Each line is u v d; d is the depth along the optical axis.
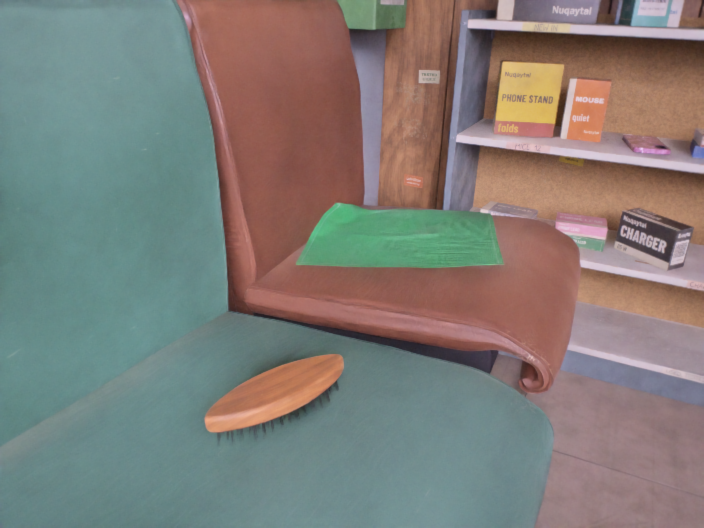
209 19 0.832
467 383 0.666
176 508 0.509
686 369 1.413
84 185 0.635
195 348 0.752
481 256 0.999
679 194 1.515
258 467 0.548
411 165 1.849
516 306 0.851
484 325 0.806
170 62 0.734
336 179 1.191
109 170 0.658
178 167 0.745
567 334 0.876
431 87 1.737
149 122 0.701
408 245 1.084
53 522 0.496
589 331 1.565
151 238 0.721
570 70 1.524
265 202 0.954
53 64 0.603
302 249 1.064
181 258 0.766
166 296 0.750
